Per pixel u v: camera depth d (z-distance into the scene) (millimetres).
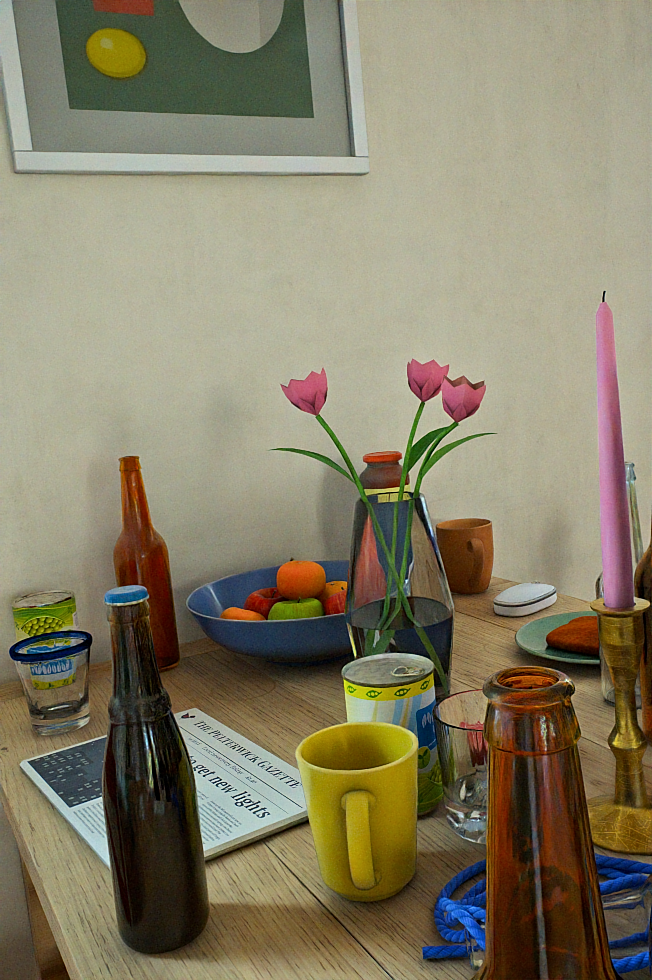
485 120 1500
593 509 1665
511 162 1529
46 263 1214
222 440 1340
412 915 628
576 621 1154
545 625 1184
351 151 1387
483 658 1122
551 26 1543
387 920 625
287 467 1390
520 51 1520
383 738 694
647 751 838
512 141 1526
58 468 1240
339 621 1062
